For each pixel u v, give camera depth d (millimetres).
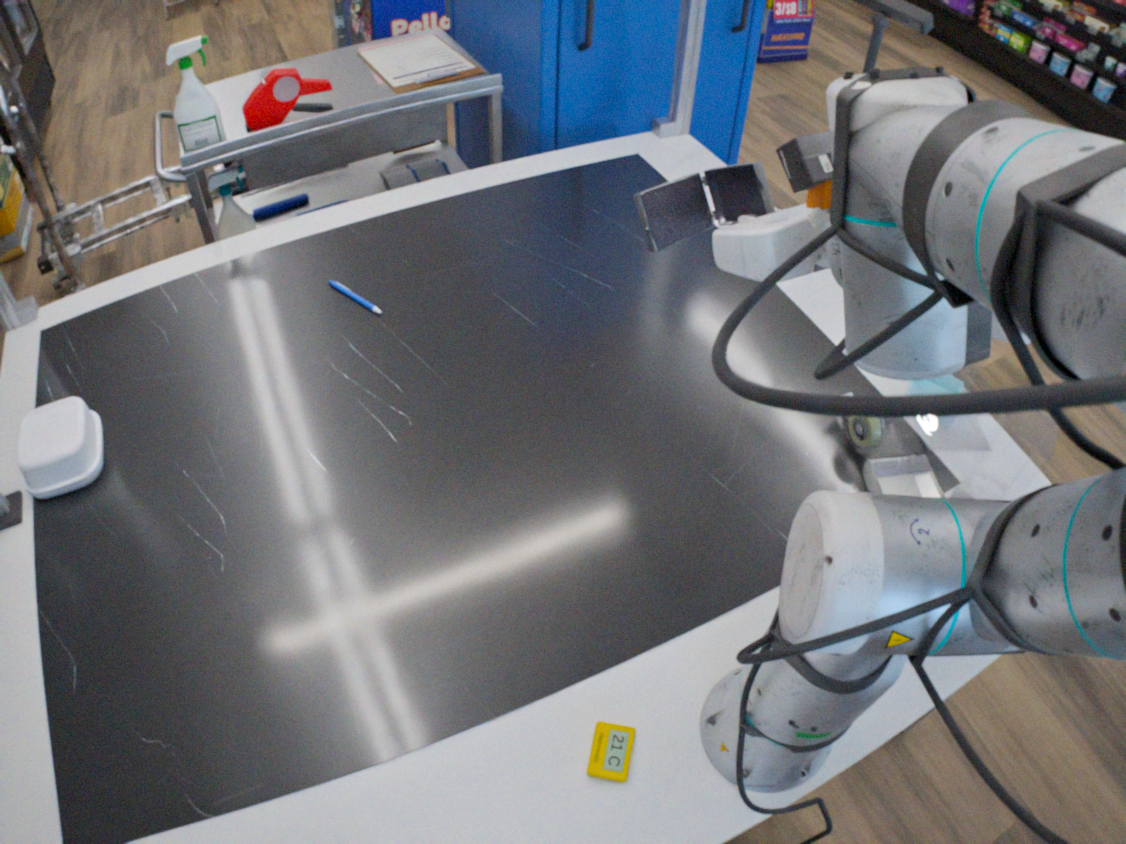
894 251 460
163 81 3774
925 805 1417
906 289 468
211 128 1445
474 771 760
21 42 3205
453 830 714
